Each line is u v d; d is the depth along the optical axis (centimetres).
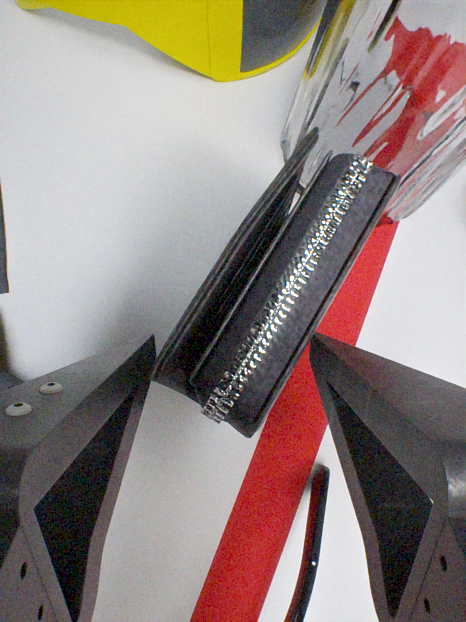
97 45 24.1
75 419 8.8
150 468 20.8
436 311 23.1
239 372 11.8
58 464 8.2
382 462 11.2
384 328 22.7
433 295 23.2
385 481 10.9
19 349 21.3
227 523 20.7
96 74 23.8
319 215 12.8
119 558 20.1
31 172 22.7
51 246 22.2
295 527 20.9
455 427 7.8
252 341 11.9
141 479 20.7
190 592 20.1
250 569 20.4
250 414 12.0
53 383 9.6
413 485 10.8
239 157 23.6
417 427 7.9
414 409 8.6
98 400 9.9
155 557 20.3
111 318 21.8
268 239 17.3
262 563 20.5
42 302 21.7
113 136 23.3
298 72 24.7
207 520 20.7
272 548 20.6
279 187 13.5
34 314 21.6
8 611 6.6
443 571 7.2
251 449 21.3
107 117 23.5
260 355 12.0
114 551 20.2
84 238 22.3
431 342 22.8
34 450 7.3
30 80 23.5
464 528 6.9
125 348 12.6
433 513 7.4
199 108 23.9
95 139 23.2
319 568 20.7
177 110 23.8
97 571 10.4
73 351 21.4
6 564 6.6
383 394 9.3
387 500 10.5
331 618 20.4
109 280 22.1
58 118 23.3
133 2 19.7
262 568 20.5
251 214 13.2
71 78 23.7
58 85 23.5
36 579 7.6
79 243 22.3
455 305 23.2
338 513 21.1
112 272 22.2
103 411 10.2
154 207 22.9
